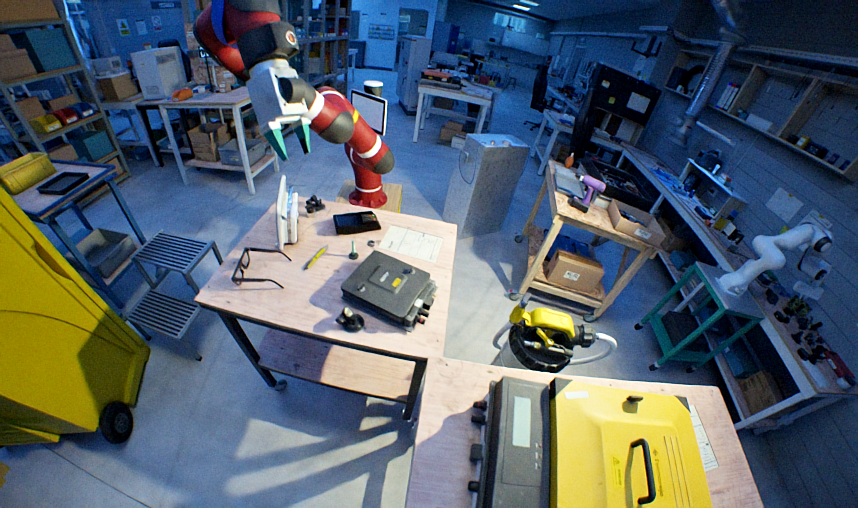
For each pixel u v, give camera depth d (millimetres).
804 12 1240
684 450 468
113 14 2729
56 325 679
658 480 407
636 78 2836
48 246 649
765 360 1618
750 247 1932
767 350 1620
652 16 3356
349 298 824
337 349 1187
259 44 350
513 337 1108
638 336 2002
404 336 790
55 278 678
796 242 1029
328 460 1151
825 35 1129
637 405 540
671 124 3121
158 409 1074
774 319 1233
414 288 841
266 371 1148
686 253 2470
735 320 1969
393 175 3036
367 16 6990
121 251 1262
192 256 1225
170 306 1248
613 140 3300
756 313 1273
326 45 3933
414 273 882
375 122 1167
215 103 1784
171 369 1233
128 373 1057
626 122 3371
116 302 1233
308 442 1188
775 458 1306
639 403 544
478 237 2501
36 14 1017
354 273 841
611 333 1981
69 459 762
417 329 814
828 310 1199
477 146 1916
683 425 511
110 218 1891
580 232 2902
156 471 886
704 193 2554
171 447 980
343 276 901
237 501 922
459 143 3804
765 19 1587
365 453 1209
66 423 655
